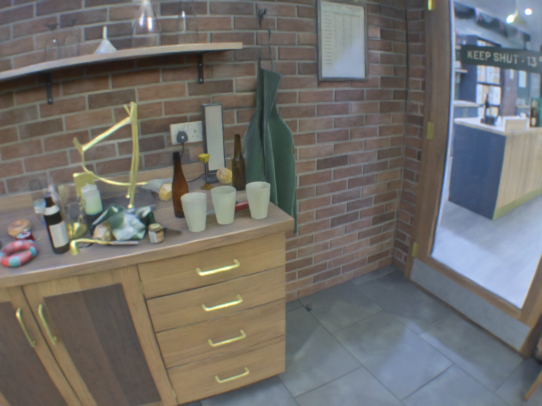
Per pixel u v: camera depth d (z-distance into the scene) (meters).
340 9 1.690
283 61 1.664
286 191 1.838
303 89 1.758
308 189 1.952
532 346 1.333
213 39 1.479
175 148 1.563
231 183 1.546
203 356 1.230
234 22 1.494
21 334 0.876
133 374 1.113
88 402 1.062
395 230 2.399
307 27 1.656
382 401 1.345
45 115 1.246
